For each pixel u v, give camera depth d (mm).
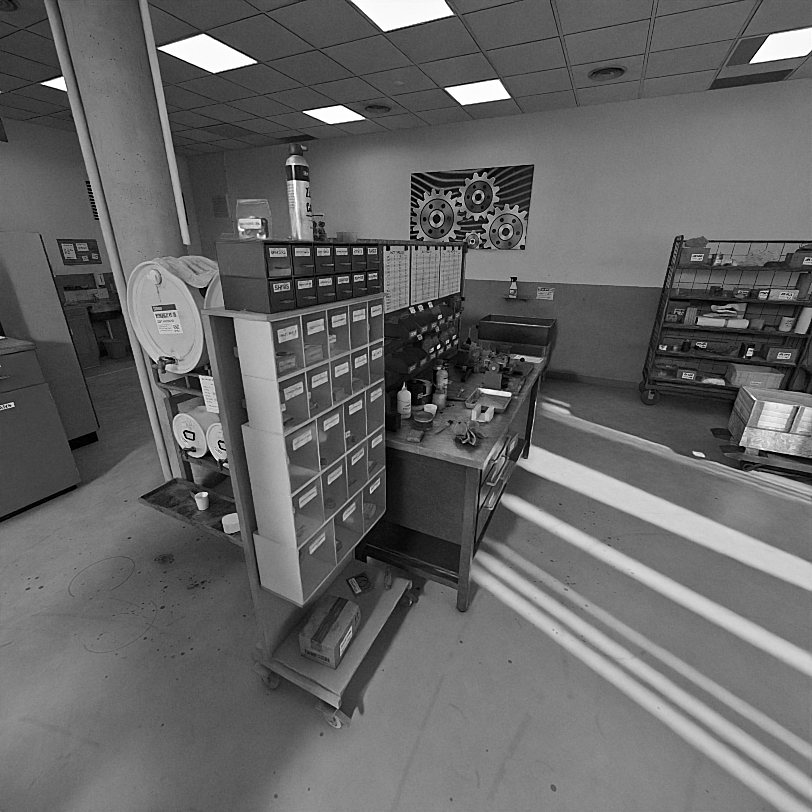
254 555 1404
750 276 4312
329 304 1206
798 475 3169
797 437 3086
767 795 1342
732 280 4390
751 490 3038
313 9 2675
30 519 2653
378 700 1613
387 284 2062
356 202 6025
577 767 1410
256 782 1364
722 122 4018
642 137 4327
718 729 1525
